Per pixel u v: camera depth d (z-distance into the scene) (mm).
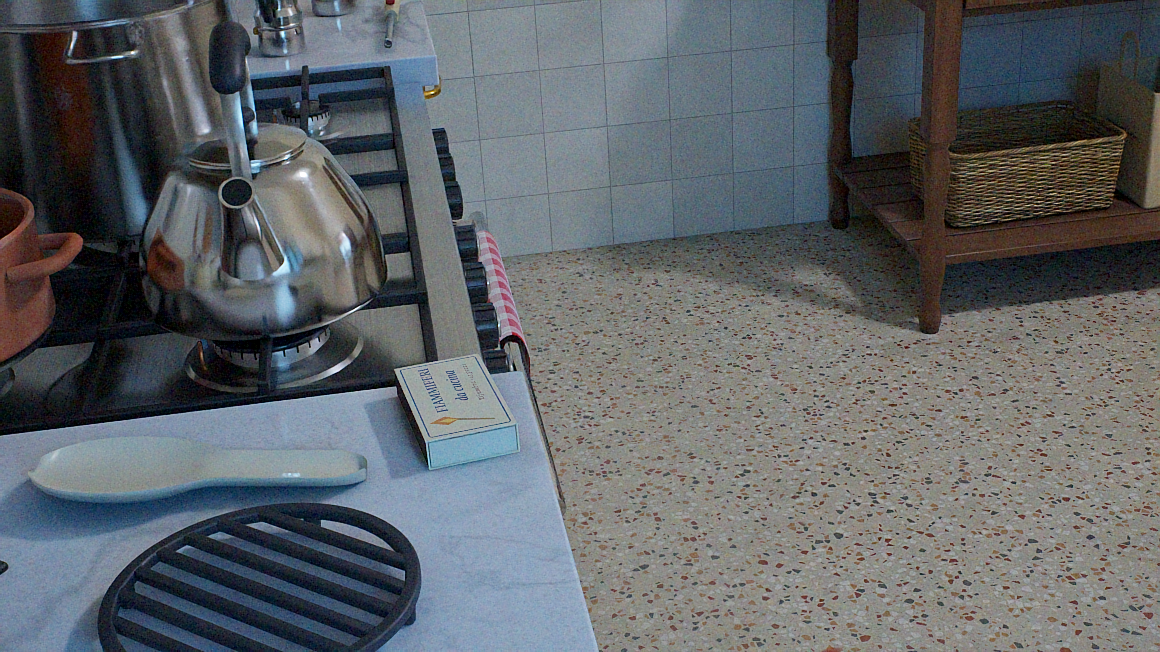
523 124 3507
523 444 1019
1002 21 3589
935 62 2875
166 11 1312
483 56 3425
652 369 3068
